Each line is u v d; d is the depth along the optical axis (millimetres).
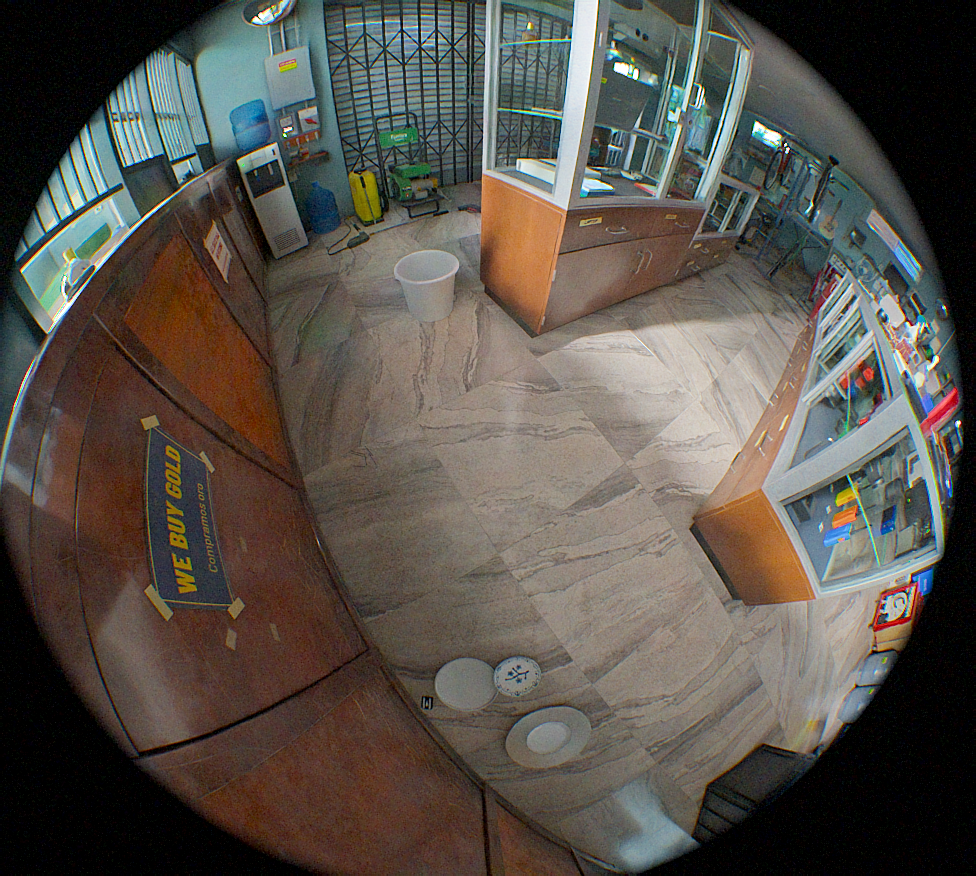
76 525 88
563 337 1395
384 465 1064
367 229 2026
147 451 263
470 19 931
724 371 1338
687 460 1073
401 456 1083
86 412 143
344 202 2089
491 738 576
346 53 895
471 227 1988
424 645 756
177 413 379
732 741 359
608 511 981
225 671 193
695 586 811
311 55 756
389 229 2002
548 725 591
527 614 812
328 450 1088
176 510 286
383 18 683
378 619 792
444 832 148
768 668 528
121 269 207
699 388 1267
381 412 1175
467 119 1926
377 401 1201
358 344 1363
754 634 647
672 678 633
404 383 1246
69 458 101
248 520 490
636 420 1169
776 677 481
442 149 2238
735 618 710
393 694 545
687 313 1574
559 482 1039
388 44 960
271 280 1724
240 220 1202
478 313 1467
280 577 488
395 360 1310
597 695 643
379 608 812
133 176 261
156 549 208
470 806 275
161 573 195
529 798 404
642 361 1337
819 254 2400
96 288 149
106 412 188
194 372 484
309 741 208
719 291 1785
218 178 793
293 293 1613
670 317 1534
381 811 147
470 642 766
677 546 898
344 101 1362
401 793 219
